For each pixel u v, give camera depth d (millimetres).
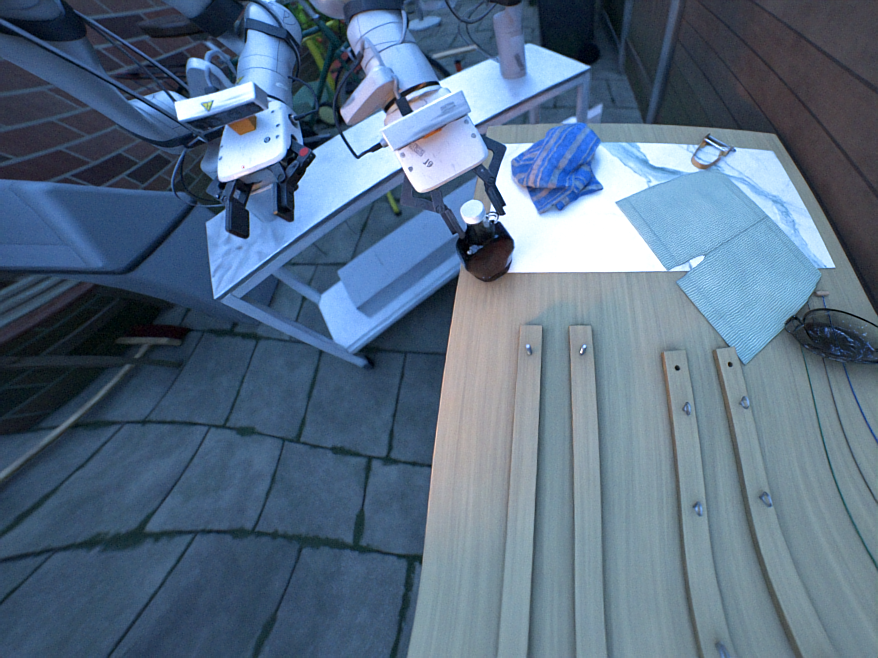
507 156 634
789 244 481
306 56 2443
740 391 357
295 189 320
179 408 1128
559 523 305
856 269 469
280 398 1155
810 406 344
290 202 306
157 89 1411
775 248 478
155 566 867
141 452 1044
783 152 622
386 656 726
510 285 476
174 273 947
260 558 850
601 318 440
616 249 499
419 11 3255
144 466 1017
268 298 1400
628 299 453
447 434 366
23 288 1012
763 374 377
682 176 576
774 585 246
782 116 658
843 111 475
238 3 327
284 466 1004
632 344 417
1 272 1044
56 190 736
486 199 574
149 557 879
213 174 531
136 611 825
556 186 529
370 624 758
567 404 380
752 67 750
